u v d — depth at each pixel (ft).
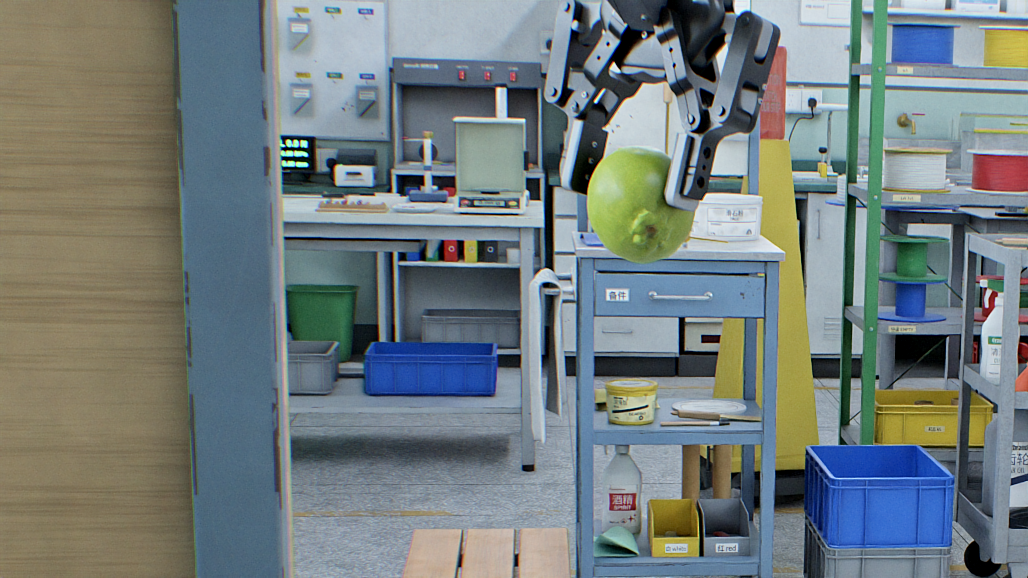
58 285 2.156
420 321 26.474
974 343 21.665
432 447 20.155
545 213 26.509
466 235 18.531
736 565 13.954
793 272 17.654
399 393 19.332
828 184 25.080
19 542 2.207
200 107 2.083
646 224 3.281
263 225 2.121
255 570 2.199
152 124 2.139
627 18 3.292
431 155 20.103
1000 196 18.104
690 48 3.271
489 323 25.647
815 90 26.721
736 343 17.686
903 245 18.387
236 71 2.082
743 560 13.993
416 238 18.450
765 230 17.506
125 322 2.178
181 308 2.186
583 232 14.543
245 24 2.074
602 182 3.313
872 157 17.791
